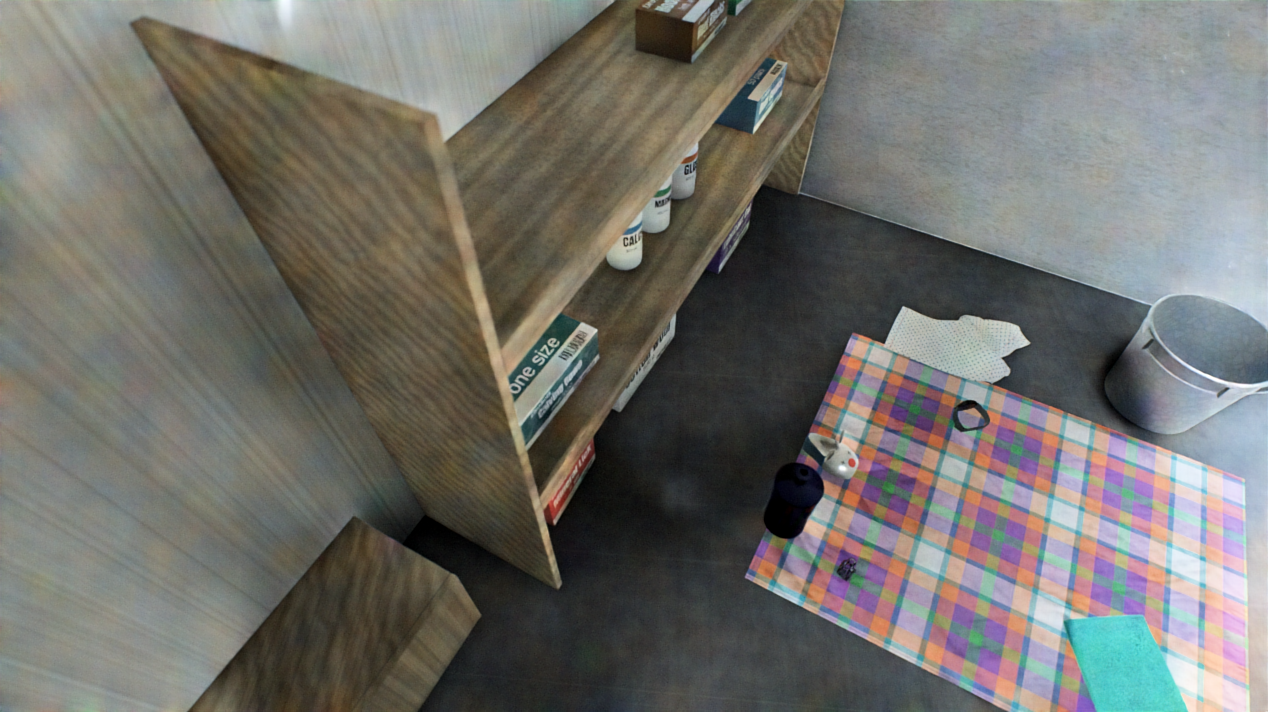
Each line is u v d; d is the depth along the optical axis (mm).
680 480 1592
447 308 736
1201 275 1804
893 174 2036
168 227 749
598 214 990
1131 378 1634
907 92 1840
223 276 836
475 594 1428
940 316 1908
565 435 1219
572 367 1225
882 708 1289
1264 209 1620
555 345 1234
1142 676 1308
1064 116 1691
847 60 1857
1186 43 1467
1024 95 1702
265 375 958
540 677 1327
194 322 824
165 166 721
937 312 1917
